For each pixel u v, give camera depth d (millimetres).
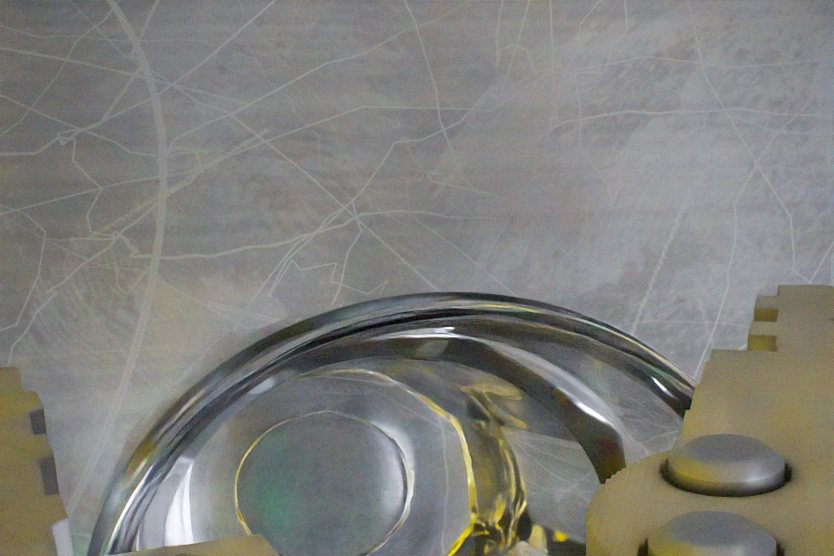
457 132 191
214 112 185
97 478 186
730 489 93
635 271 196
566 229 194
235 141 186
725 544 85
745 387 108
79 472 186
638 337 197
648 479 96
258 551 96
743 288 199
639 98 195
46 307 184
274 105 187
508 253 193
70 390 185
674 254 197
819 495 93
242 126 186
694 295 198
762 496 93
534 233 194
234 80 186
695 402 106
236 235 187
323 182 188
